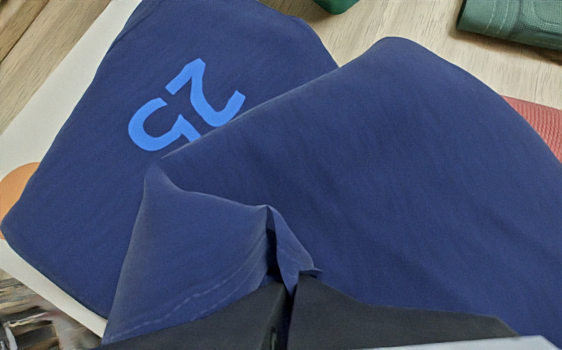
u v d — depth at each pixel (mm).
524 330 75
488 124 93
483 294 79
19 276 100
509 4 145
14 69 167
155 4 117
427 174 91
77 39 171
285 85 116
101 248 89
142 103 102
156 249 70
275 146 94
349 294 94
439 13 160
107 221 91
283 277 85
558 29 137
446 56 151
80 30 173
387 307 53
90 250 88
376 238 93
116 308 72
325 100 95
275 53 115
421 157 92
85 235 88
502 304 78
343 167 94
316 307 58
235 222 77
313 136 94
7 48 169
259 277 90
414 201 91
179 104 105
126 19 133
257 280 89
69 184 91
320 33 161
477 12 145
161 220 72
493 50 151
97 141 95
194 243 72
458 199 88
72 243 87
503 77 146
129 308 69
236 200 97
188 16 116
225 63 112
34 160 114
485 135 92
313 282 83
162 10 115
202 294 72
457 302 80
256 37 117
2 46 166
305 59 122
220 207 77
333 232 98
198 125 104
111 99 99
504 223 84
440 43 154
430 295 82
